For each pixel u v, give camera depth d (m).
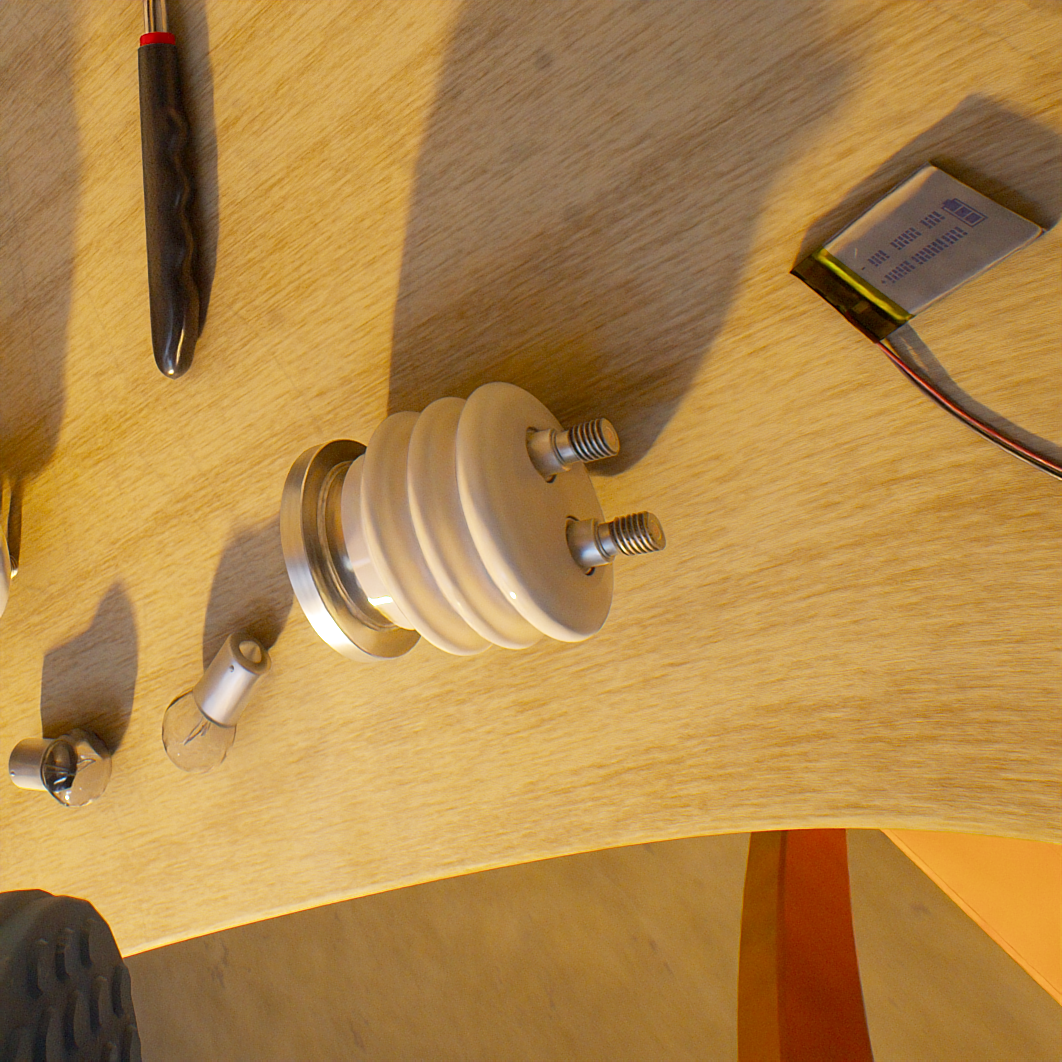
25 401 0.357
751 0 0.211
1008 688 0.191
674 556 0.221
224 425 0.299
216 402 0.301
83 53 0.338
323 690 0.278
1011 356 0.187
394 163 0.263
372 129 0.267
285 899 0.286
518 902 0.968
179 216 0.298
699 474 0.217
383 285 0.265
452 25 0.253
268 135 0.289
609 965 0.922
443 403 0.222
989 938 0.782
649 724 0.225
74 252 0.341
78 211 0.340
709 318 0.216
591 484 0.222
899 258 0.192
